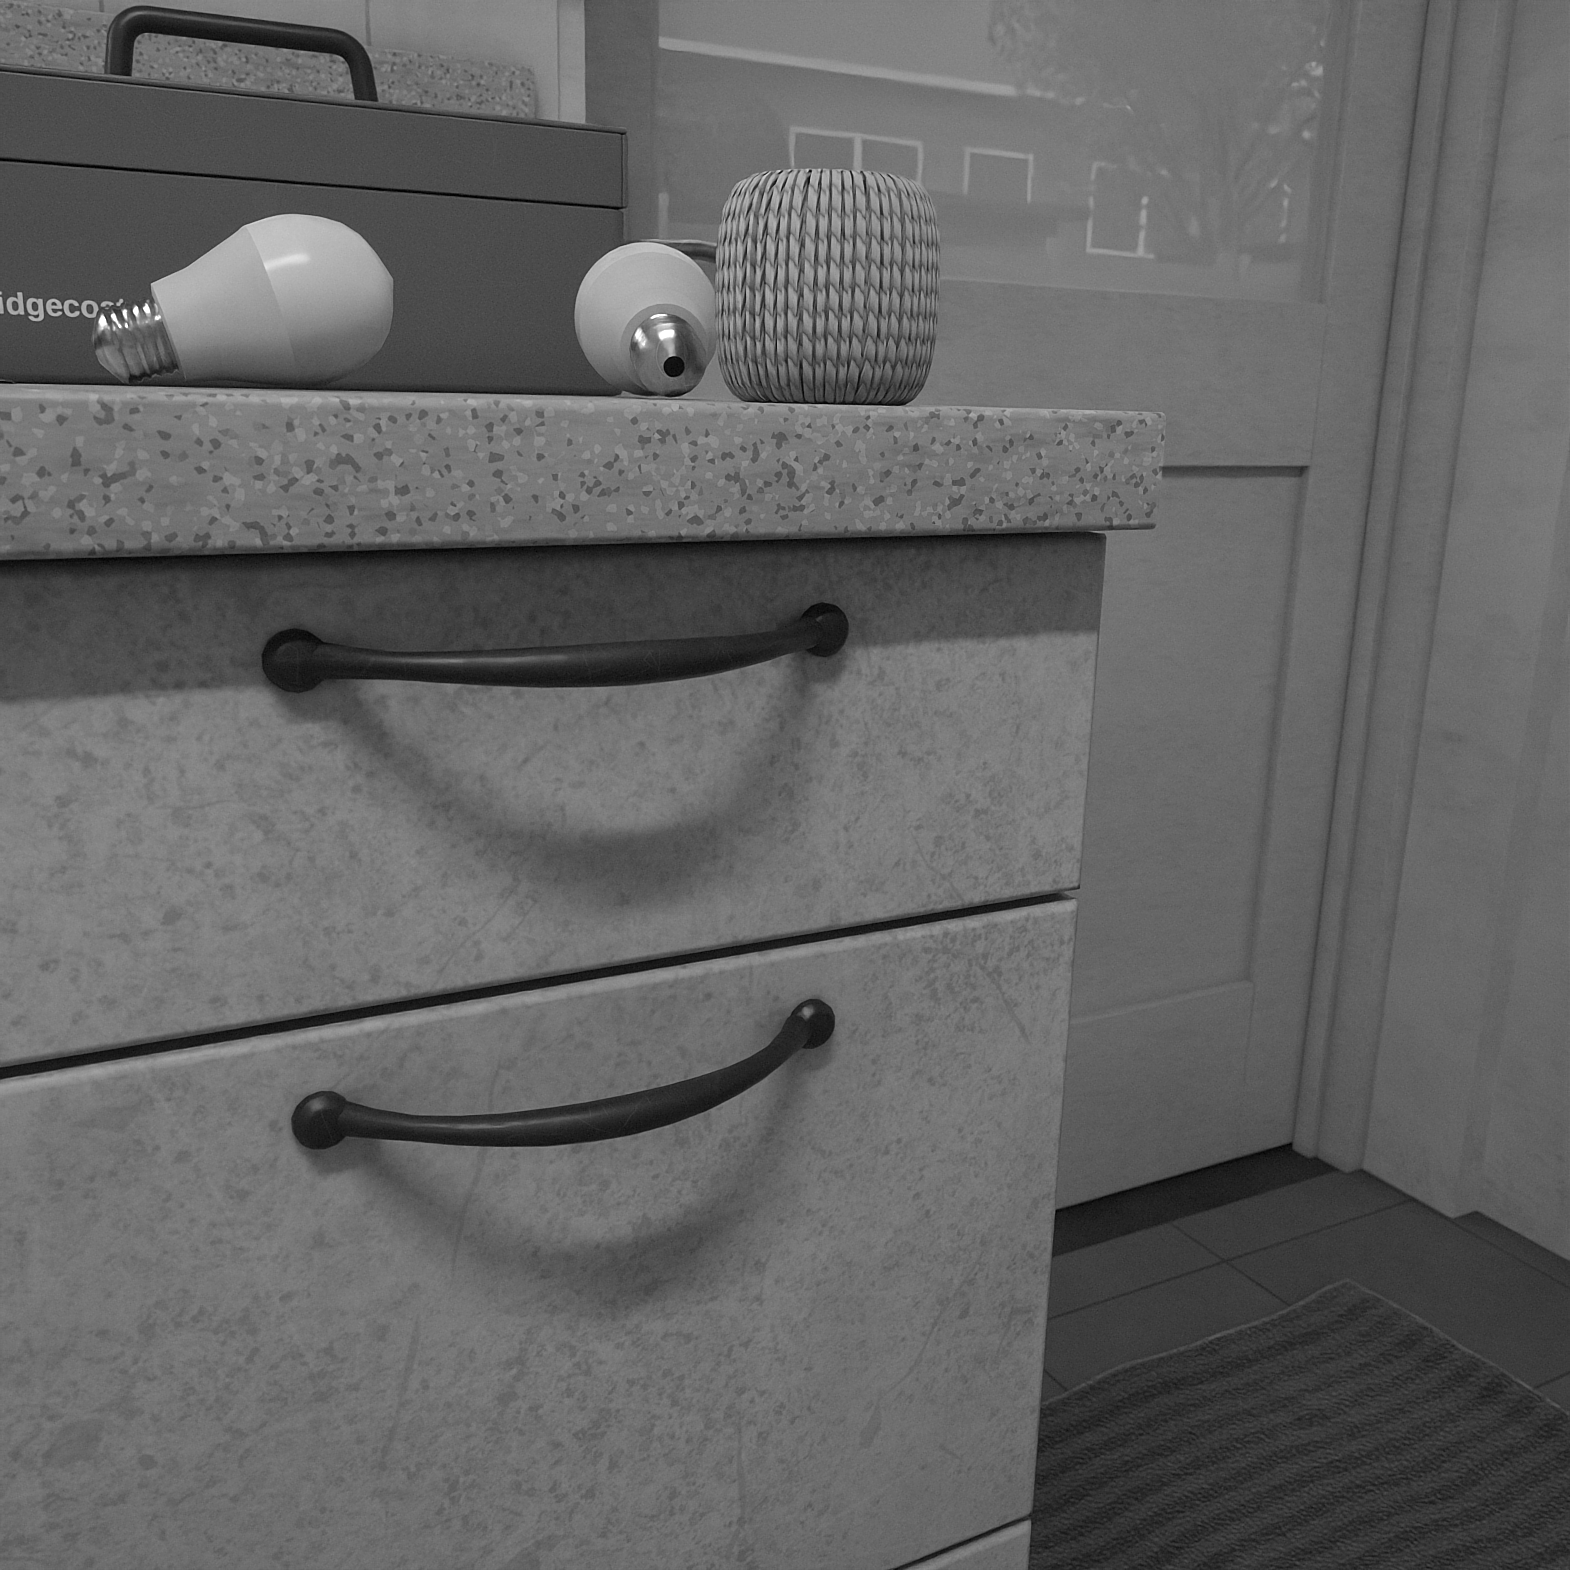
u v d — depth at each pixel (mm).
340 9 912
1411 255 1637
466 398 387
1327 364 1643
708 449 419
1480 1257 1685
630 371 576
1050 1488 1303
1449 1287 1626
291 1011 421
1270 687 1735
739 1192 509
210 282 515
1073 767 535
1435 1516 1281
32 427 340
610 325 580
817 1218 528
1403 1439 1375
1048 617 515
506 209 686
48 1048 392
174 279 518
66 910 387
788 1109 511
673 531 420
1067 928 552
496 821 437
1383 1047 1830
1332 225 1608
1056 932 550
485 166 677
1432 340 1639
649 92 1225
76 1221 406
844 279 478
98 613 374
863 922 508
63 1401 416
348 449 374
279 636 393
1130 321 1505
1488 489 1630
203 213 632
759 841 481
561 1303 486
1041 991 553
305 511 372
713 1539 539
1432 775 1730
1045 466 475
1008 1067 554
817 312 481
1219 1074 1827
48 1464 418
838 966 507
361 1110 428
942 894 521
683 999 481
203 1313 429
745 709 467
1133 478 493
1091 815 1651
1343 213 1604
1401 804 1751
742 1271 517
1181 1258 1669
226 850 402
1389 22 1573
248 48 878
